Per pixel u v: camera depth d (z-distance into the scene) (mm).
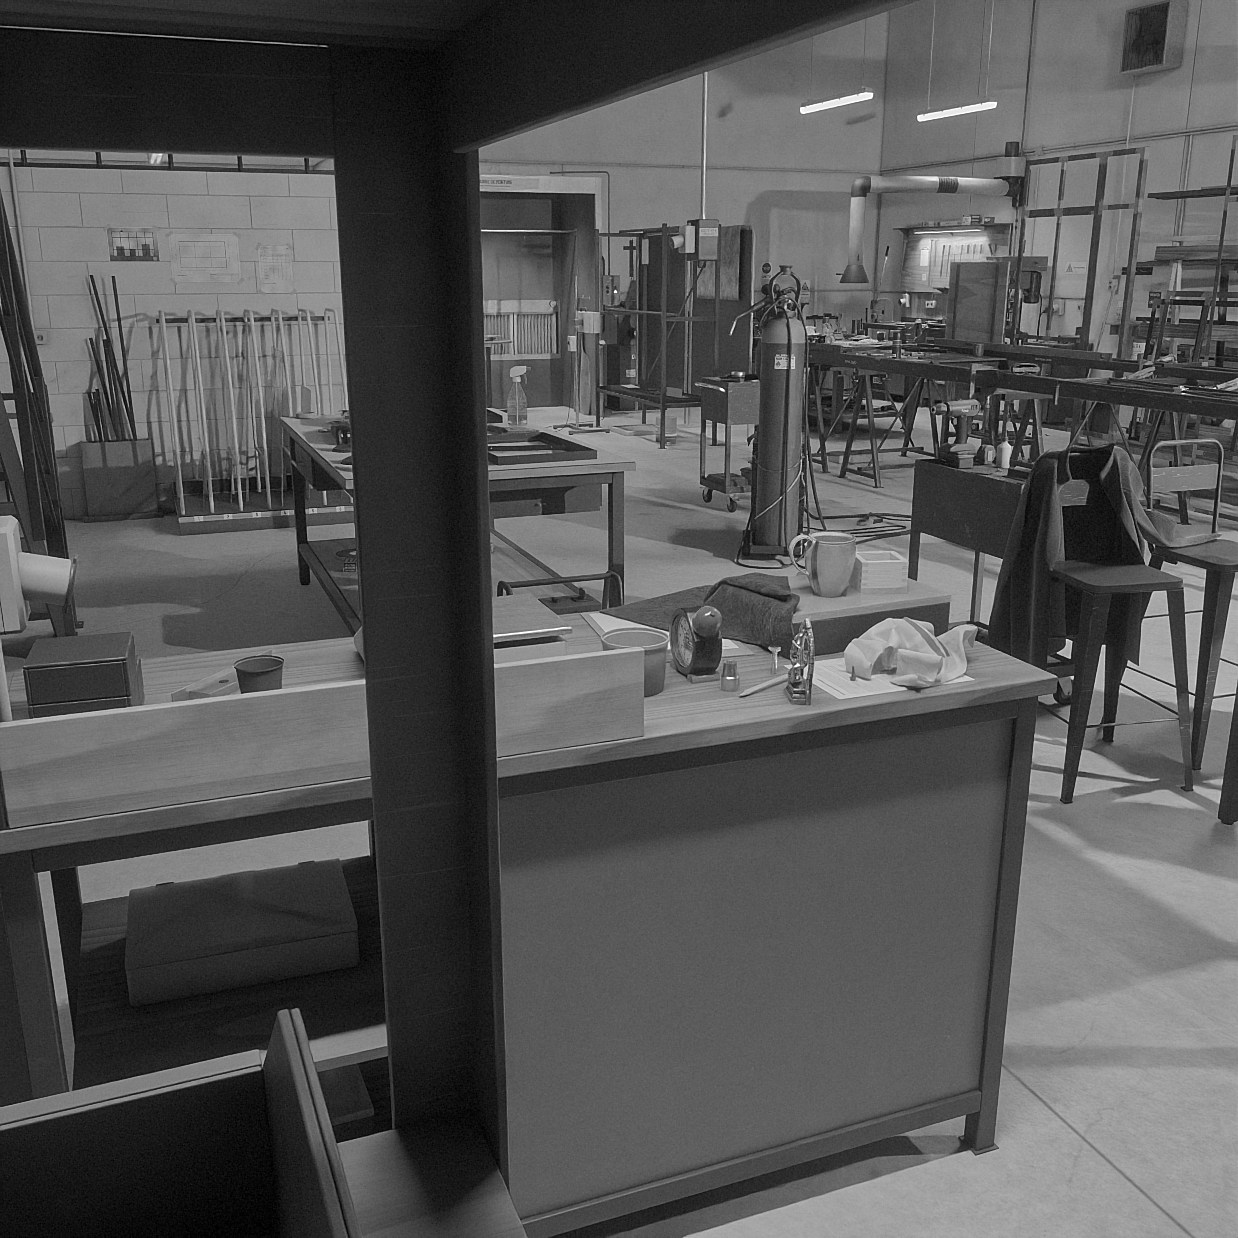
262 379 8083
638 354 13392
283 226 7890
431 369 381
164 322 7275
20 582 1685
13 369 4089
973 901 2087
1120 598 3983
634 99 14011
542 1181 1906
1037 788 3802
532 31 264
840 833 1944
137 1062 1697
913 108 14613
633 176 14237
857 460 10108
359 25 316
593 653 1683
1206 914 3062
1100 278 12095
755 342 12926
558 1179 1916
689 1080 1961
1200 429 9026
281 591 6127
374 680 400
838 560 2118
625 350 13589
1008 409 9763
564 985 1827
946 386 10445
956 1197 2132
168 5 292
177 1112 372
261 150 344
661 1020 1910
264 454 7504
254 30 323
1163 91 11147
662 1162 1985
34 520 4318
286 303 8017
